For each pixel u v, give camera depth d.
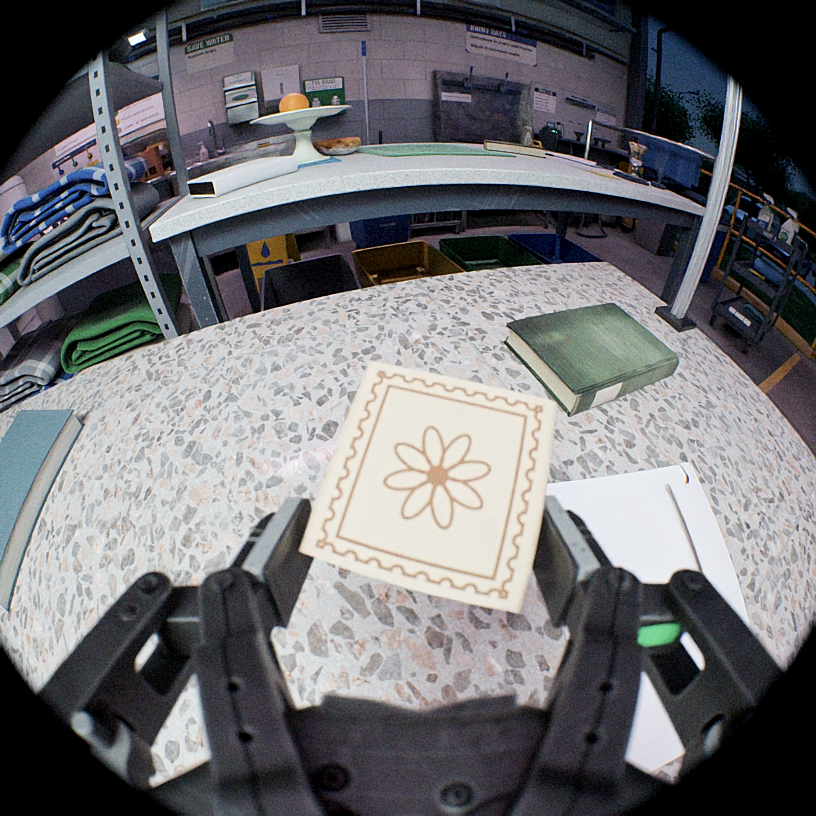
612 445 0.285
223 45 1.370
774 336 1.833
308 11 1.340
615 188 0.591
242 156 1.758
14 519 0.185
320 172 0.511
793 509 0.200
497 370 0.359
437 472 0.096
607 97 2.403
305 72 1.807
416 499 0.093
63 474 0.263
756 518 0.207
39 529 0.212
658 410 0.313
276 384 0.352
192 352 0.402
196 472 0.275
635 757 0.102
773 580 0.159
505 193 0.582
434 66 2.017
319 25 1.491
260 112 1.948
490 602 0.079
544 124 2.611
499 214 3.217
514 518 0.088
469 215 3.139
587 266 0.569
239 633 0.050
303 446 0.296
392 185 0.491
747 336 1.523
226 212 0.432
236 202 0.427
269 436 0.304
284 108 0.573
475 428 0.101
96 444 0.295
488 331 0.408
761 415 0.298
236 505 0.254
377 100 2.168
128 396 0.349
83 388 0.366
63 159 1.297
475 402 0.105
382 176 0.475
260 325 0.435
